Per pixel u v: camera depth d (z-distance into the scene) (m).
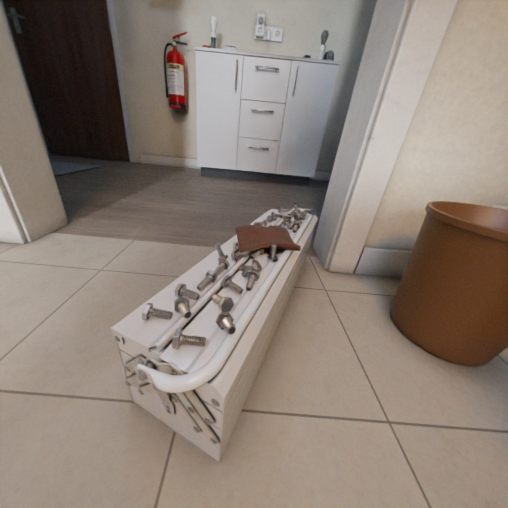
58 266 0.566
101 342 0.383
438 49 0.418
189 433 0.262
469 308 0.353
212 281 0.316
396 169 0.534
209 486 0.239
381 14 0.480
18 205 0.613
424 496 0.246
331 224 0.649
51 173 0.707
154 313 0.245
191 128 2.050
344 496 0.241
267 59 1.481
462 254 0.341
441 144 0.506
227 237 0.815
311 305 0.517
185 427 0.260
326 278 0.626
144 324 0.244
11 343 0.366
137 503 0.223
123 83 1.905
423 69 0.432
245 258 0.372
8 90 0.563
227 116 1.642
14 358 0.344
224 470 0.251
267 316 0.276
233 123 1.662
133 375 0.261
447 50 0.430
